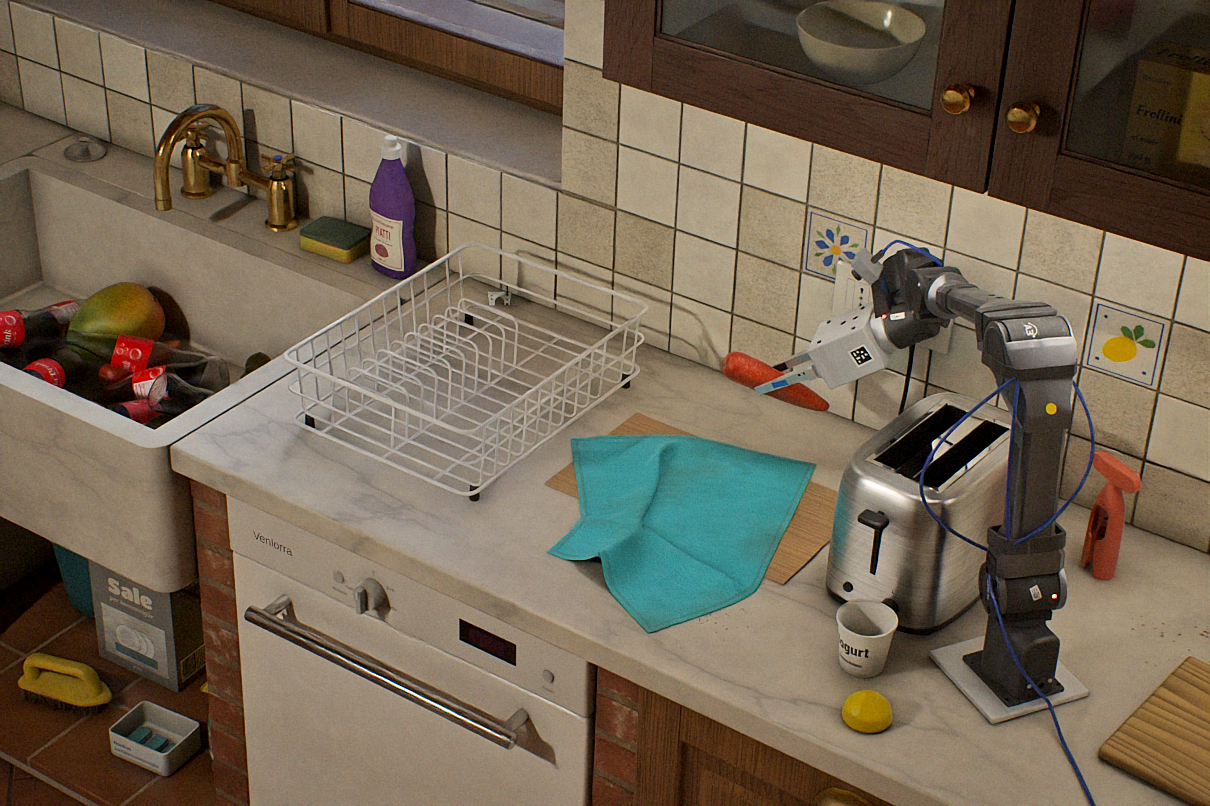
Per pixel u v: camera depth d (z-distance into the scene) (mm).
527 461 2821
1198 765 2337
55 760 3473
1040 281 2664
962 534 2478
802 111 2349
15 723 3546
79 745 3504
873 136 2310
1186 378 2605
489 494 2753
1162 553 2697
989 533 2380
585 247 3078
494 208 3149
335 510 2711
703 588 2593
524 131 3230
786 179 2819
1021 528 2347
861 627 2489
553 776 2703
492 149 3172
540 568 2620
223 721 3093
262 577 2876
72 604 3798
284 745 3018
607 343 3092
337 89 3334
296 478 2769
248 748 3073
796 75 2338
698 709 2455
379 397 2711
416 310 3154
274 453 2817
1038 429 2293
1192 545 2705
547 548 2656
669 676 2459
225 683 3049
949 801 2295
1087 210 2200
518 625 2574
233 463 2793
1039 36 2147
